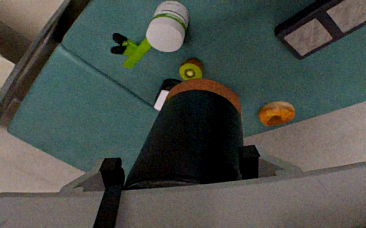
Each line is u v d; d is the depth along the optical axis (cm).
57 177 128.1
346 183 10.0
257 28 51.1
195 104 20.2
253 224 8.9
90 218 9.8
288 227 8.5
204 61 61.9
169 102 22.0
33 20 110.6
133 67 68.4
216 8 49.2
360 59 50.9
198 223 9.2
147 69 68.1
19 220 9.7
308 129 76.4
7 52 126.2
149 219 9.6
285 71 59.1
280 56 55.8
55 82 75.9
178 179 14.2
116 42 60.7
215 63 61.7
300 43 47.7
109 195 10.9
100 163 15.6
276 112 67.2
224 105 21.2
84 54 67.4
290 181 10.8
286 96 66.2
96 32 60.1
